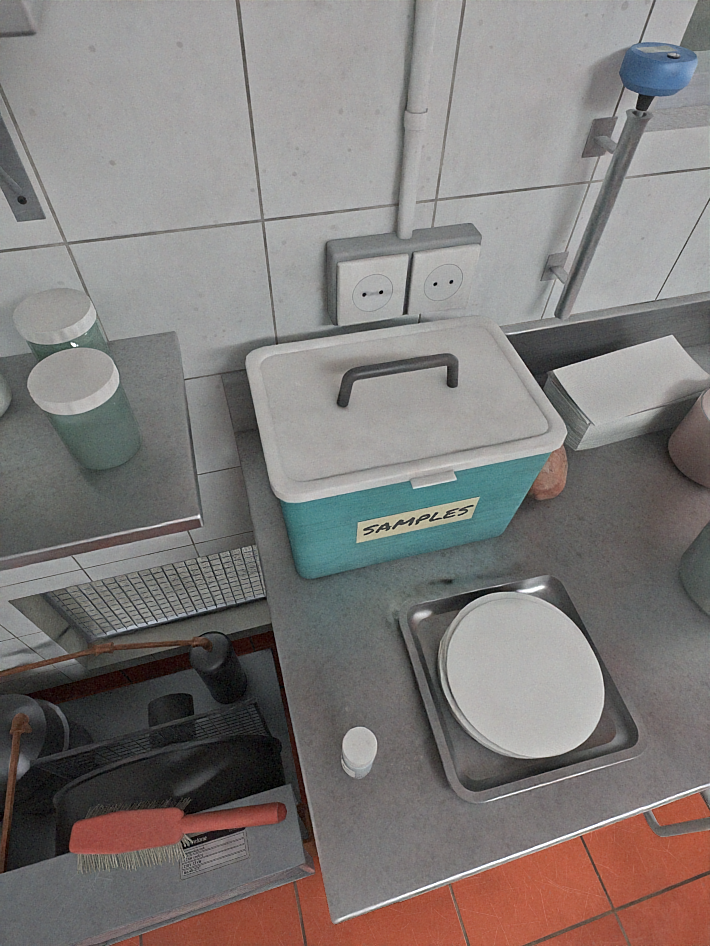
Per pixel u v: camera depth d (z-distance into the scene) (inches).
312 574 25.21
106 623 54.70
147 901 29.05
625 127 22.08
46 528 19.00
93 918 28.57
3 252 21.08
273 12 17.70
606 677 22.76
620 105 23.31
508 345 24.38
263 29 17.97
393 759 21.22
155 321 25.19
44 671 49.63
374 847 19.48
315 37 18.52
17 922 28.40
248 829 31.12
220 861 30.17
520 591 25.53
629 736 21.60
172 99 18.77
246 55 18.38
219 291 24.90
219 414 30.85
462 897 46.76
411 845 19.54
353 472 19.89
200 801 33.54
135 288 23.69
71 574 38.98
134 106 18.62
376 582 25.81
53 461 20.81
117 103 18.43
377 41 19.10
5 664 46.60
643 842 49.49
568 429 30.95
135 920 28.57
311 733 21.72
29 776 39.46
